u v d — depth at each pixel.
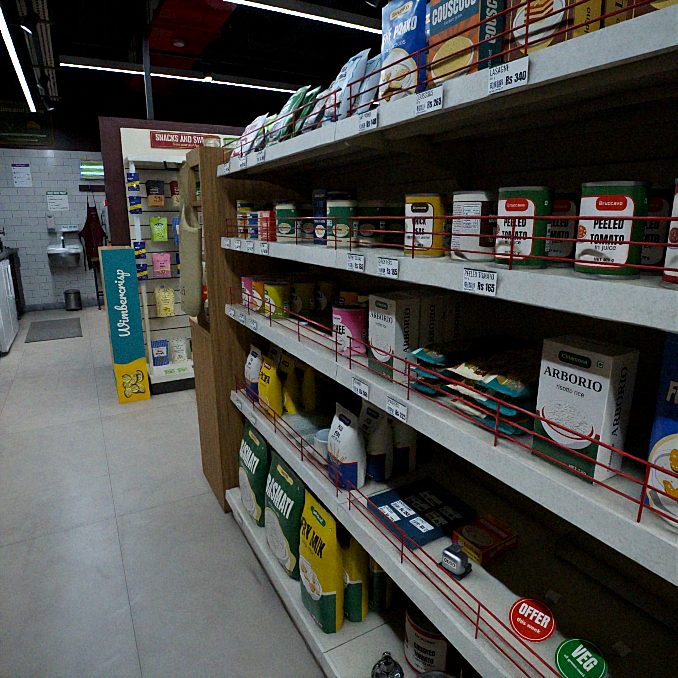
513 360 0.783
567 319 0.931
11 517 1.974
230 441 1.964
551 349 0.596
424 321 0.934
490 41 0.636
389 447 1.216
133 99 6.604
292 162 1.367
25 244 6.338
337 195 1.185
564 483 0.571
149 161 3.148
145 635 1.412
